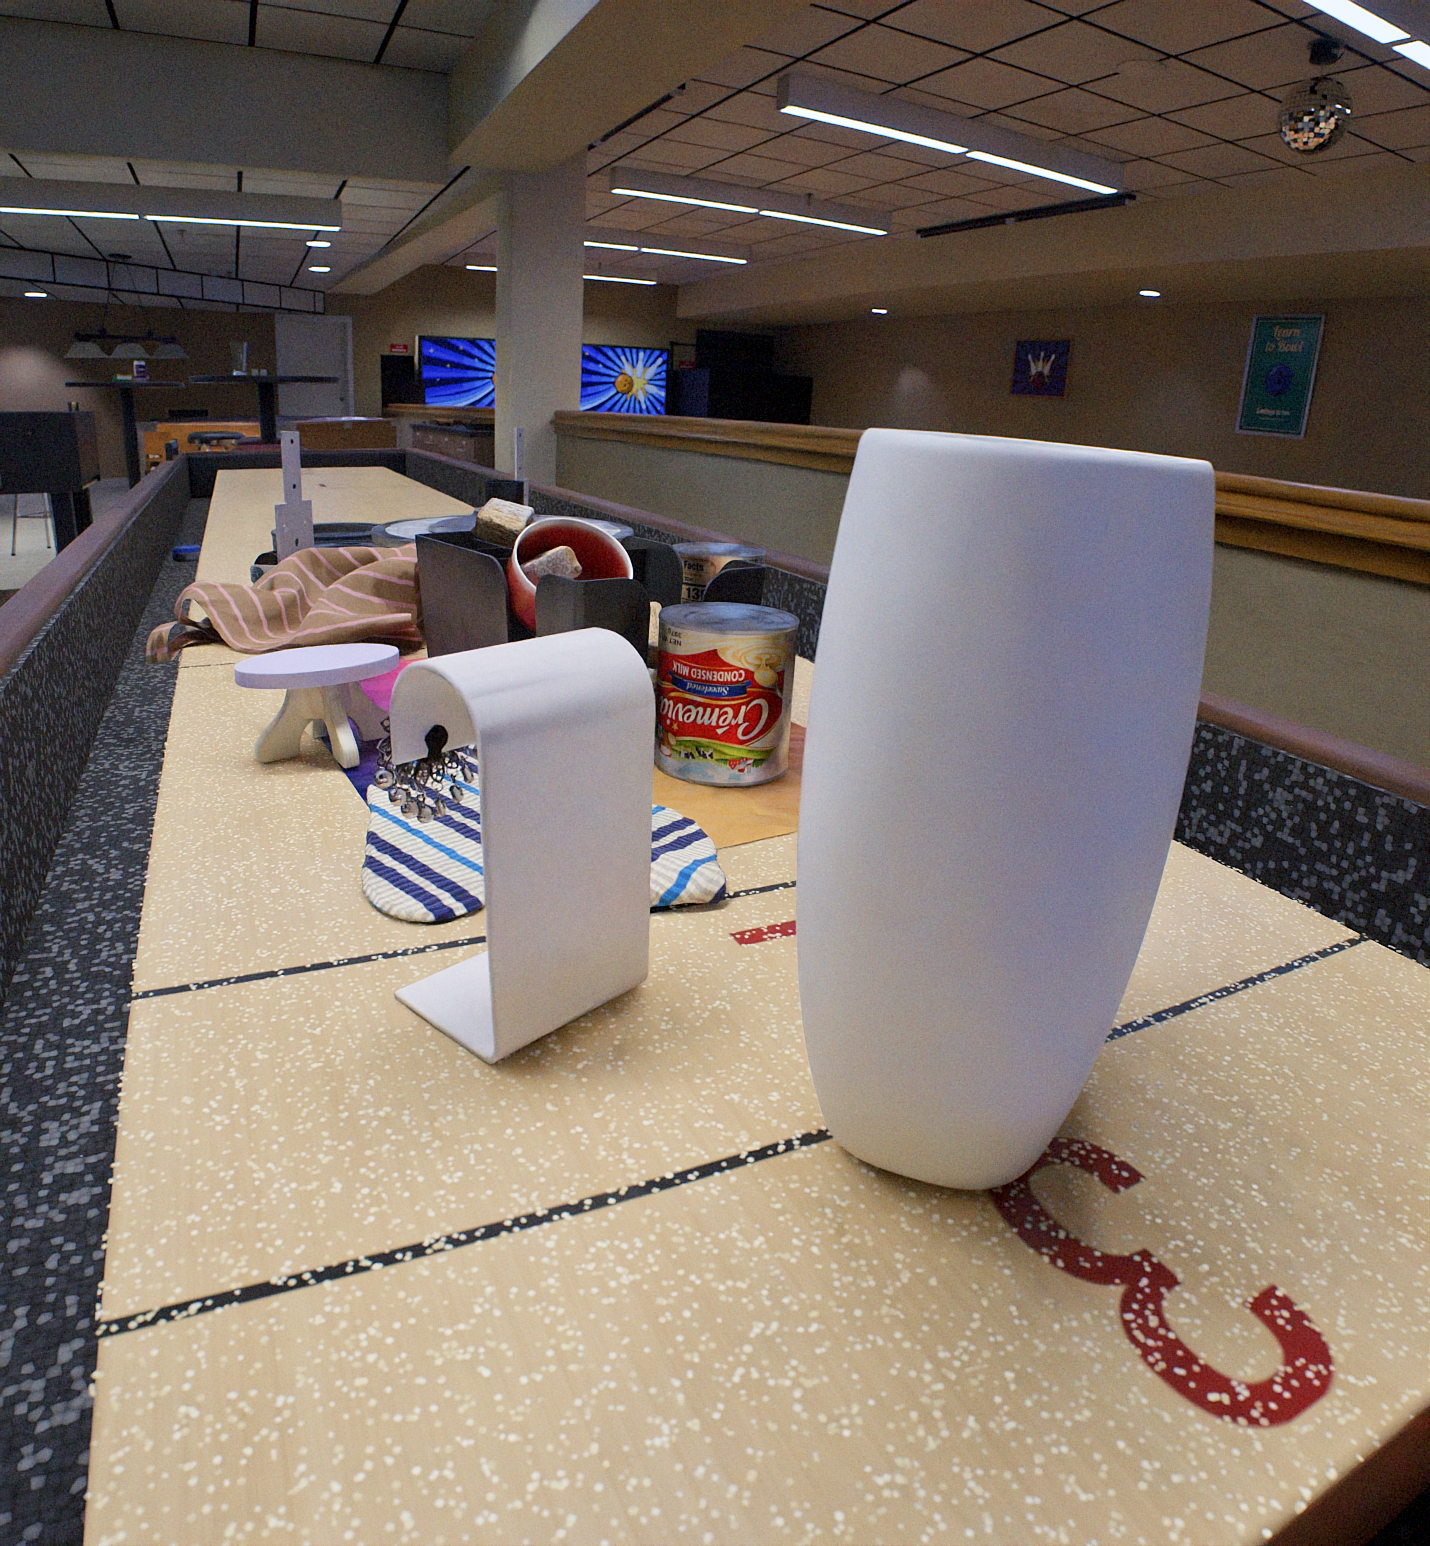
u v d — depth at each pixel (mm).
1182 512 192
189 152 4365
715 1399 208
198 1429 189
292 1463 185
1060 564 176
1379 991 386
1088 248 6991
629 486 4877
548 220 5368
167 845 450
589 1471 190
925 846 203
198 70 4257
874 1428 203
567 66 3484
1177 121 4734
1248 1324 230
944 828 200
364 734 595
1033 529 174
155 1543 166
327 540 1197
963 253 8206
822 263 10132
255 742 558
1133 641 187
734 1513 183
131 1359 202
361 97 4620
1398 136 4489
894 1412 207
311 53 4414
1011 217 7301
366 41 4269
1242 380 7647
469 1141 283
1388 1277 244
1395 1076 330
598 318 12972
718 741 555
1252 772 579
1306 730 573
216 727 614
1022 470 172
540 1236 251
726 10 2909
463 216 6038
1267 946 420
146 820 685
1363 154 4839
